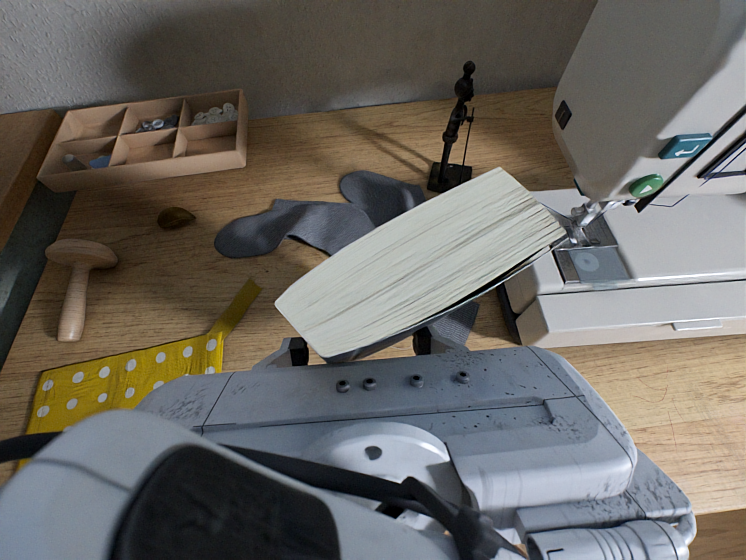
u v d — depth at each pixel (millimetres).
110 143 421
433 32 474
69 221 446
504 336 347
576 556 89
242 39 454
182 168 396
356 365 157
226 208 447
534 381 140
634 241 297
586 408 123
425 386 140
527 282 295
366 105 562
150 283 394
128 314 376
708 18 125
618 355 333
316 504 52
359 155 486
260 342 354
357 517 55
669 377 321
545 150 477
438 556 55
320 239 408
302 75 506
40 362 353
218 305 377
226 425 125
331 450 99
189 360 345
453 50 499
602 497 104
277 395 140
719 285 282
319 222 418
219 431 126
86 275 375
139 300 384
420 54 499
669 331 292
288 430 124
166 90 502
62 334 349
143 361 346
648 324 270
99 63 460
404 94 552
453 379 144
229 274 396
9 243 432
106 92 495
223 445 67
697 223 304
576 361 332
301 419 127
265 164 485
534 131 497
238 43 458
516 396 132
